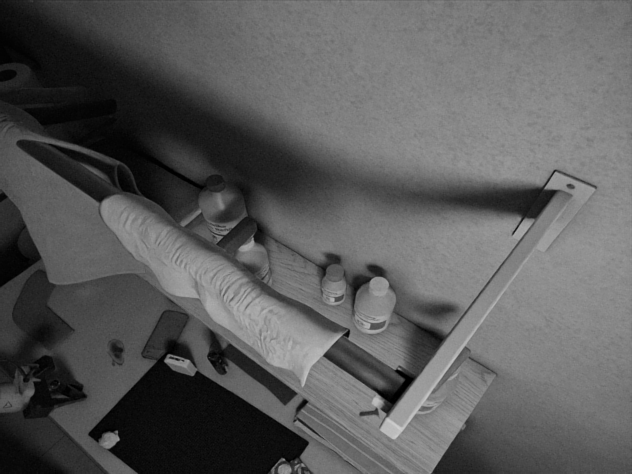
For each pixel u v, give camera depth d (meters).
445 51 0.450
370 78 0.534
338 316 0.953
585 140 0.429
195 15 0.646
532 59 0.404
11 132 0.548
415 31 0.454
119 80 0.954
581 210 0.489
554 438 0.934
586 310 0.598
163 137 1.032
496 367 0.864
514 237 0.574
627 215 0.460
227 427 1.196
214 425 1.200
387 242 0.776
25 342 1.343
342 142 0.653
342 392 0.863
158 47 0.768
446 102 0.494
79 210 0.678
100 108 0.843
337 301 0.947
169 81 0.829
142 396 1.245
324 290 0.919
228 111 0.781
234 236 0.789
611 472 0.889
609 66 0.371
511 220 0.563
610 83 0.380
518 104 0.444
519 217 0.551
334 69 0.559
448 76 0.469
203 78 0.753
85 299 1.422
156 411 1.222
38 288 1.436
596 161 0.438
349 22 0.495
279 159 0.794
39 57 1.139
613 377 0.667
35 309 1.394
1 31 1.168
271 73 0.637
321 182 0.765
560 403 0.815
